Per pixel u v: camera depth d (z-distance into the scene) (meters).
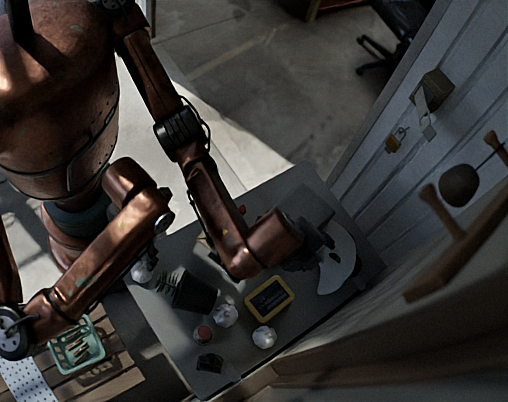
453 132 0.850
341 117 2.420
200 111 2.245
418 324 0.287
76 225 1.243
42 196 0.927
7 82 0.616
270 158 2.189
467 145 0.830
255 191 1.124
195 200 0.769
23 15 0.606
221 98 2.314
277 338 0.954
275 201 1.122
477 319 0.225
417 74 0.861
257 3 2.805
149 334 1.665
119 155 2.029
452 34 0.718
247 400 0.718
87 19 0.723
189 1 2.690
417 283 0.363
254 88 2.393
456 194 0.546
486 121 0.758
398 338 0.322
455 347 0.246
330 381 0.431
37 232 1.753
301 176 1.174
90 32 0.713
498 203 0.393
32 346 0.545
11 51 0.644
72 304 0.570
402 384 0.282
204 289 0.899
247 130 2.244
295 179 1.166
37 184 0.850
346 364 0.449
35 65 0.645
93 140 0.868
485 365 0.186
